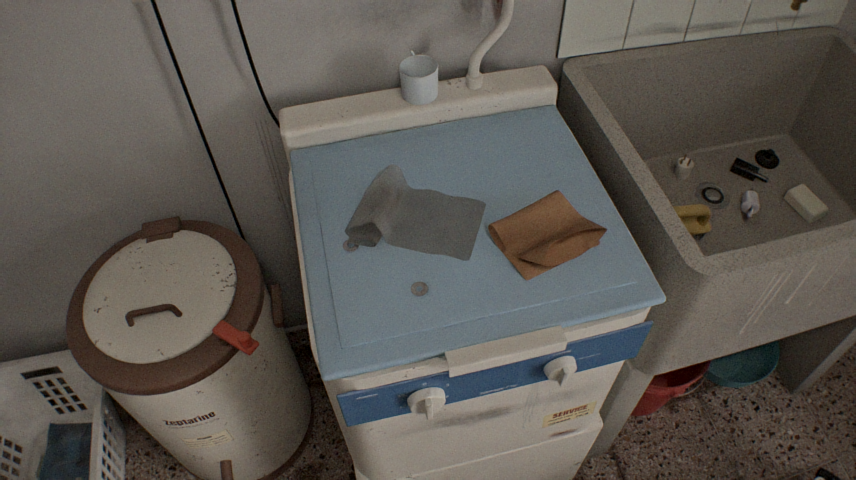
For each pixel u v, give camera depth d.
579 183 0.962
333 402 0.882
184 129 1.117
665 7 1.147
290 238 1.419
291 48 1.045
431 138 1.037
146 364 1.022
